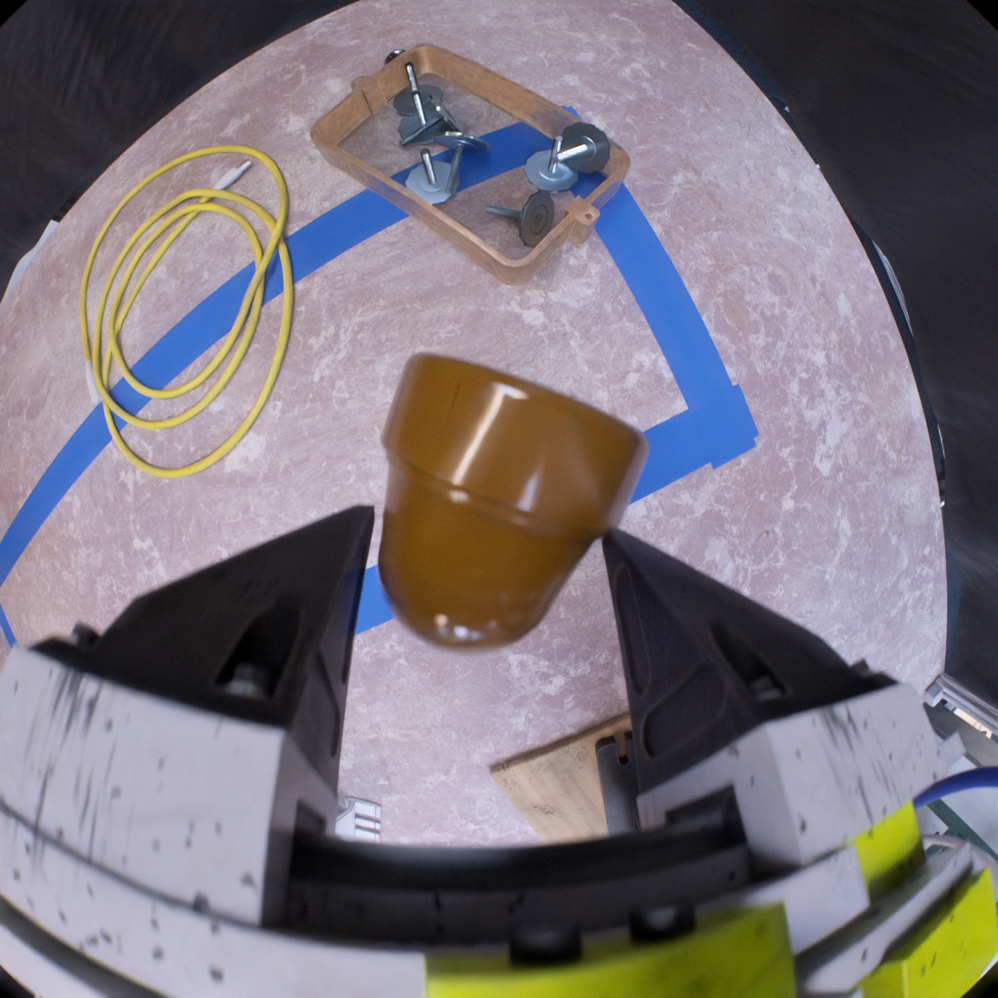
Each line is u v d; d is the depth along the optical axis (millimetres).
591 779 297
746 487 272
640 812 66
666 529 276
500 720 297
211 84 223
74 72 105
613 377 263
